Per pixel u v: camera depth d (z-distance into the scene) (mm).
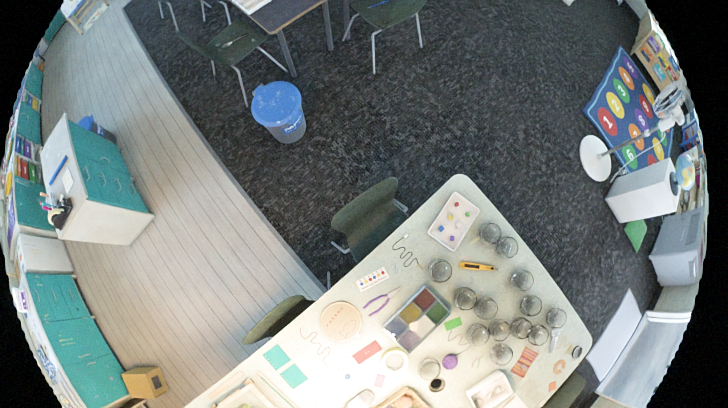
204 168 1971
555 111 2017
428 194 1922
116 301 1818
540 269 1173
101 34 2284
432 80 2054
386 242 1204
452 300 1162
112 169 1669
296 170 1957
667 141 1979
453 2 2190
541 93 2041
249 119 2022
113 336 1770
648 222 1857
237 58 1683
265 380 1107
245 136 2002
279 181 1947
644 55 1943
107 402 1223
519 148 1967
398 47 2103
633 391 1564
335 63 2084
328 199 1924
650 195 1384
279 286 1841
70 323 1414
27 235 1343
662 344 1621
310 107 2028
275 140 1993
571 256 1837
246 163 1970
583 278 1807
